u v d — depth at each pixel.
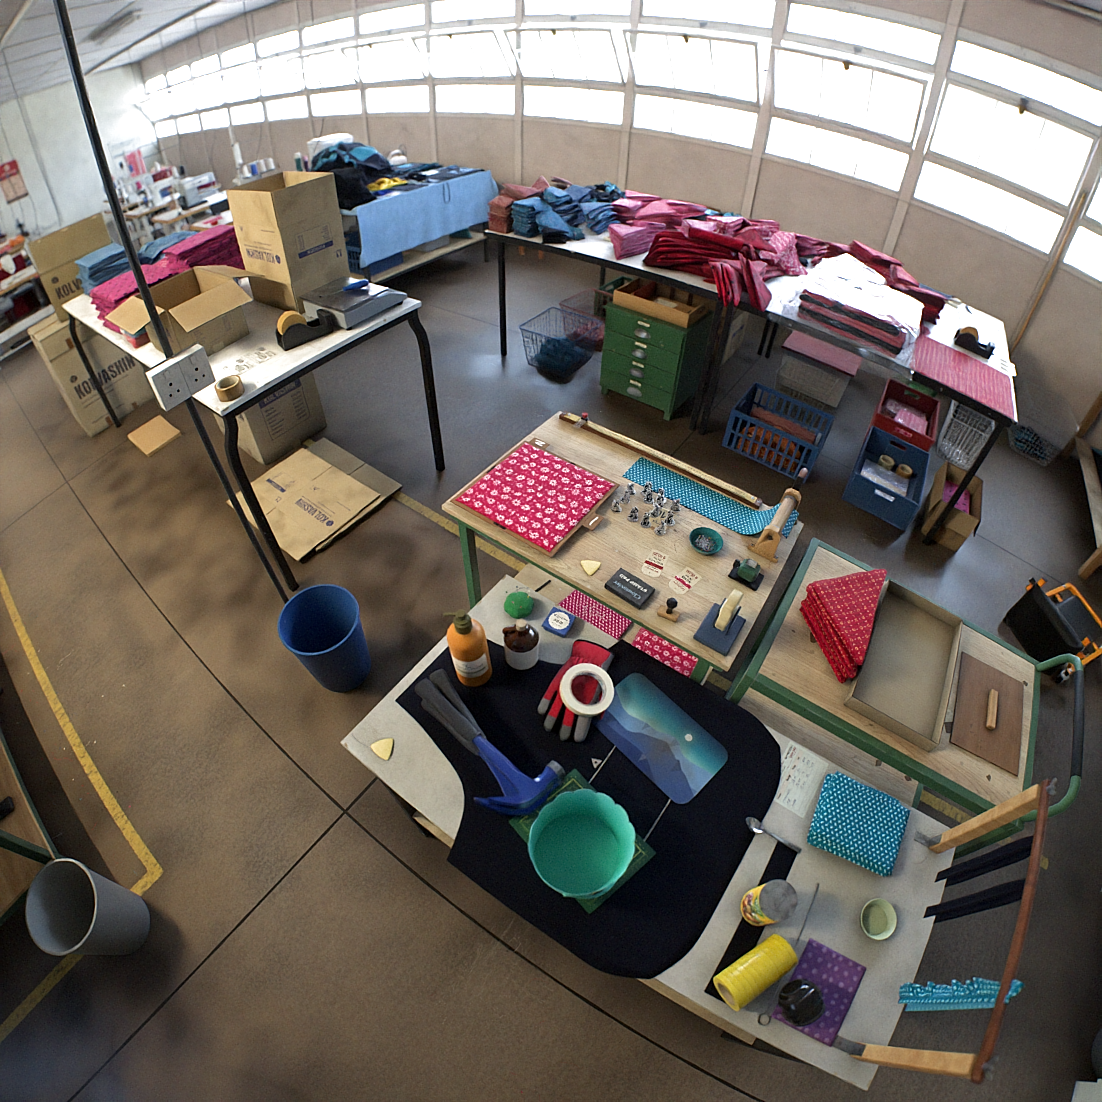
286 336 1.818
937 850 0.939
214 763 1.779
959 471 2.672
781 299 2.415
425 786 1.067
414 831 1.685
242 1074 1.110
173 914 1.405
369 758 1.099
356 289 1.987
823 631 1.262
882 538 2.623
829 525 2.670
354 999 1.315
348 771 1.808
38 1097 0.890
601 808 0.988
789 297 2.444
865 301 2.152
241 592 2.299
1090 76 1.774
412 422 3.130
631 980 1.390
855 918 0.878
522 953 1.443
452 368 3.537
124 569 2.359
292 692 1.997
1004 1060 1.068
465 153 4.989
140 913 1.336
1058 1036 1.072
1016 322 3.107
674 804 1.053
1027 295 2.939
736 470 2.922
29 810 1.352
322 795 1.743
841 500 2.801
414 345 3.756
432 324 3.982
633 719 1.177
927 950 1.370
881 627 1.315
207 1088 1.059
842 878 0.934
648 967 0.843
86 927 1.263
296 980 1.331
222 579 2.343
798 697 1.191
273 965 1.352
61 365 2.690
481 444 2.999
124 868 1.475
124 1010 1.162
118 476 2.827
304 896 1.510
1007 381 2.100
